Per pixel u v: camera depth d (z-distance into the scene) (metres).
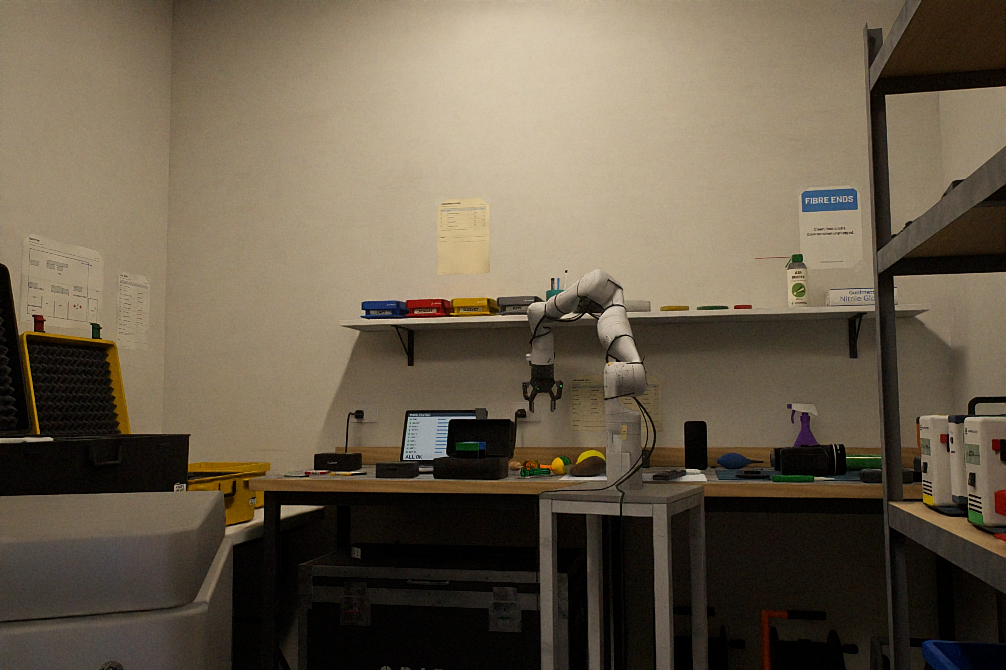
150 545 1.047
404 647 2.762
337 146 3.644
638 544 3.274
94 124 3.318
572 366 3.377
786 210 3.266
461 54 3.569
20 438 2.049
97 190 3.326
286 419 3.591
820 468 2.690
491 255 3.476
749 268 3.276
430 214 3.540
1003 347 2.601
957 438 1.543
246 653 3.543
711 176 3.331
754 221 3.286
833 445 2.773
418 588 2.768
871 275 3.189
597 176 3.418
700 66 3.373
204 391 3.673
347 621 2.801
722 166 3.326
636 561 3.271
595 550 2.539
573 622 2.795
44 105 3.060
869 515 3.124
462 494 2.733
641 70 3.417
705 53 3.373
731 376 3.257
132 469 2.307
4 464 1.876
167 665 1.017
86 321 3.245
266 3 3.763
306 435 3.568
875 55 1.893
